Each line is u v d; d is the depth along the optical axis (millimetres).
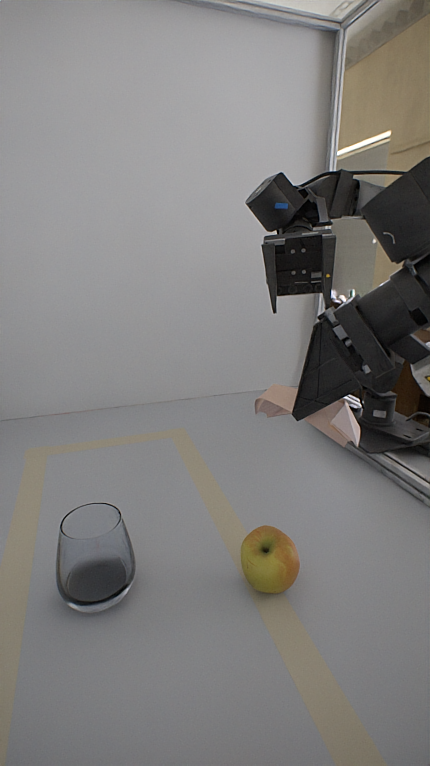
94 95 819
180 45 842
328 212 645
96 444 826
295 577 446
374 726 332
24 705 348
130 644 403
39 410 968
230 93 900
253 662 385
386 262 3499
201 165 924
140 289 961
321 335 371
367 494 653
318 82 955
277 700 352
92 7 776
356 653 393
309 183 651
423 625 423
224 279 1022
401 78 3153
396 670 377
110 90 825
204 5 829
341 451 795
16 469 731
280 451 796
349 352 369
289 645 401
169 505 626
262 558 438
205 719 338
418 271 349
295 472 719
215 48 864
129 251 928
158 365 1032
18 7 741
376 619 430
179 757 312
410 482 651
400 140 3222
